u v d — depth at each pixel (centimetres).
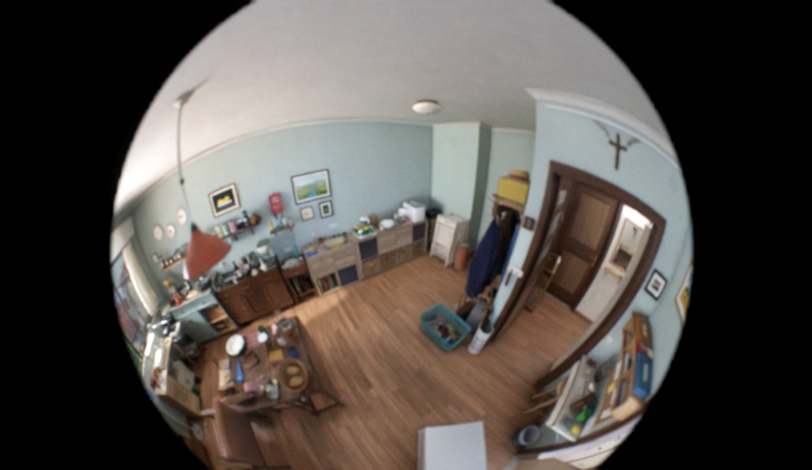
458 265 319.8
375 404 135.4
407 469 73.0
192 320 119.5
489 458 70.4
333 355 182.7
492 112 147.0
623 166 35.4
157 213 66.8
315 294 271.2
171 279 100.4
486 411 118.7
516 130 202.7
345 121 206.0
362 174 264.1
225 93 34.0
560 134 65.8
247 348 103.1
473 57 47.4
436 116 214.9
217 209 147.2
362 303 258.9
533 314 220.1
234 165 142.2
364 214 298.9
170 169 62.7
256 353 102.3
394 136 262.5
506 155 240.7
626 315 46.4
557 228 148.4
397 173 300.2
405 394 146.0
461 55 48.0
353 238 272.4
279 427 90.1
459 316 219.2
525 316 219.7
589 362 67.6
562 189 99.7
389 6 15.9
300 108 118.1
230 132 98.0
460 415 120.4
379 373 167.2
